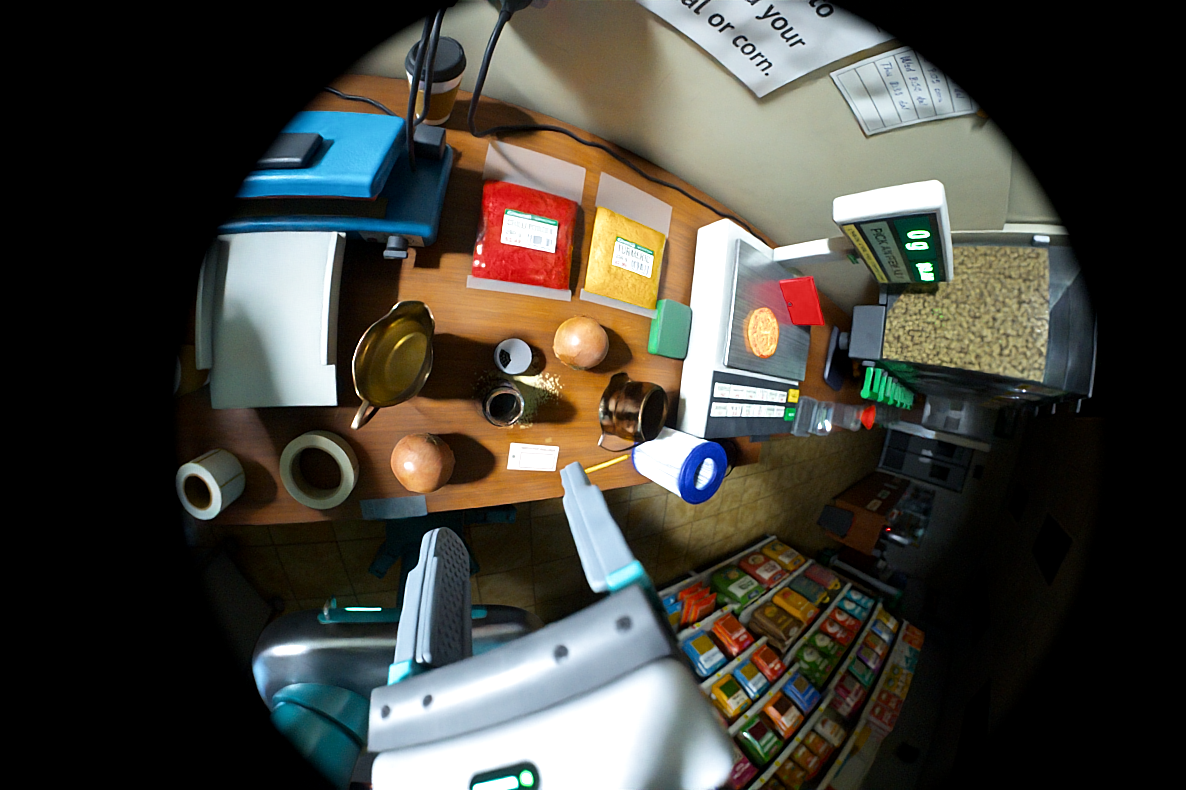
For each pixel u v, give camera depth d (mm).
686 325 487
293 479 221
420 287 283
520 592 1446
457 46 136
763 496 2713
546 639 64
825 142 277
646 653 57
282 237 152
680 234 470
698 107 268
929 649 3250
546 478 442
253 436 196
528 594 1479
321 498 244
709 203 487
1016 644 1416
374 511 303
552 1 118
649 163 398
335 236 175
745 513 2586
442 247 283
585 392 446
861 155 276
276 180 95
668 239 459
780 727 1121
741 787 833
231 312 137
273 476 217
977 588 3404
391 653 259
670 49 182
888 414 1851
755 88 217
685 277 499
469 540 1230
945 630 3203
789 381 631
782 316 529
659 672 52
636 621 63
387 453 303
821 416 1082
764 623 1784
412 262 269
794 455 2913
